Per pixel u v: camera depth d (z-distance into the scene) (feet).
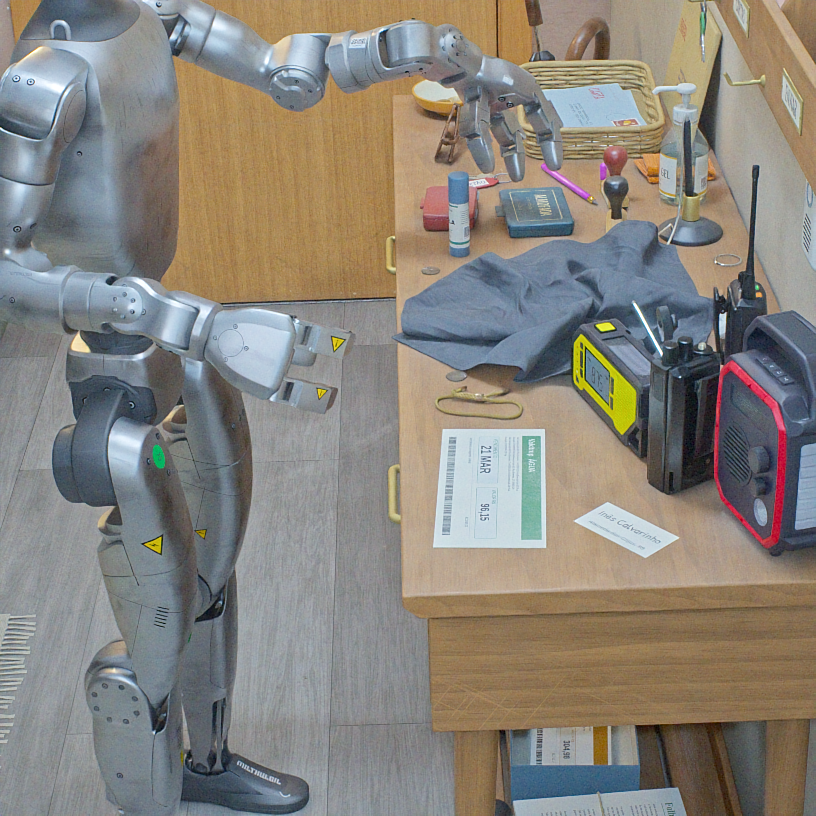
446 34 6.968
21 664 9.530
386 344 12.477
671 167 7.591
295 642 9.625
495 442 6.058
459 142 8.362
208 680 8.203
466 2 12.049
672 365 5.572
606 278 6.809
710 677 5.590
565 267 6.998
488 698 5.615
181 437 7.596
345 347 6.158
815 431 5.178
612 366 5.983
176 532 6.946
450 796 8.562
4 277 6.269
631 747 7.665
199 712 8.352
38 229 6.615
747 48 5.937
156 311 6.134
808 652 5.552
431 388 6.391
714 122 8.205
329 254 12.872
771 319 5.366
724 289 6.987
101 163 6.427
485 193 7.848
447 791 8.593
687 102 7.529
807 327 5.311
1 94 6.117
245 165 12.557
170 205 6.861
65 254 6.663
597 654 5.544
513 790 7.358
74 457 6.811
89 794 8.647
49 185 6.248
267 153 12.518
